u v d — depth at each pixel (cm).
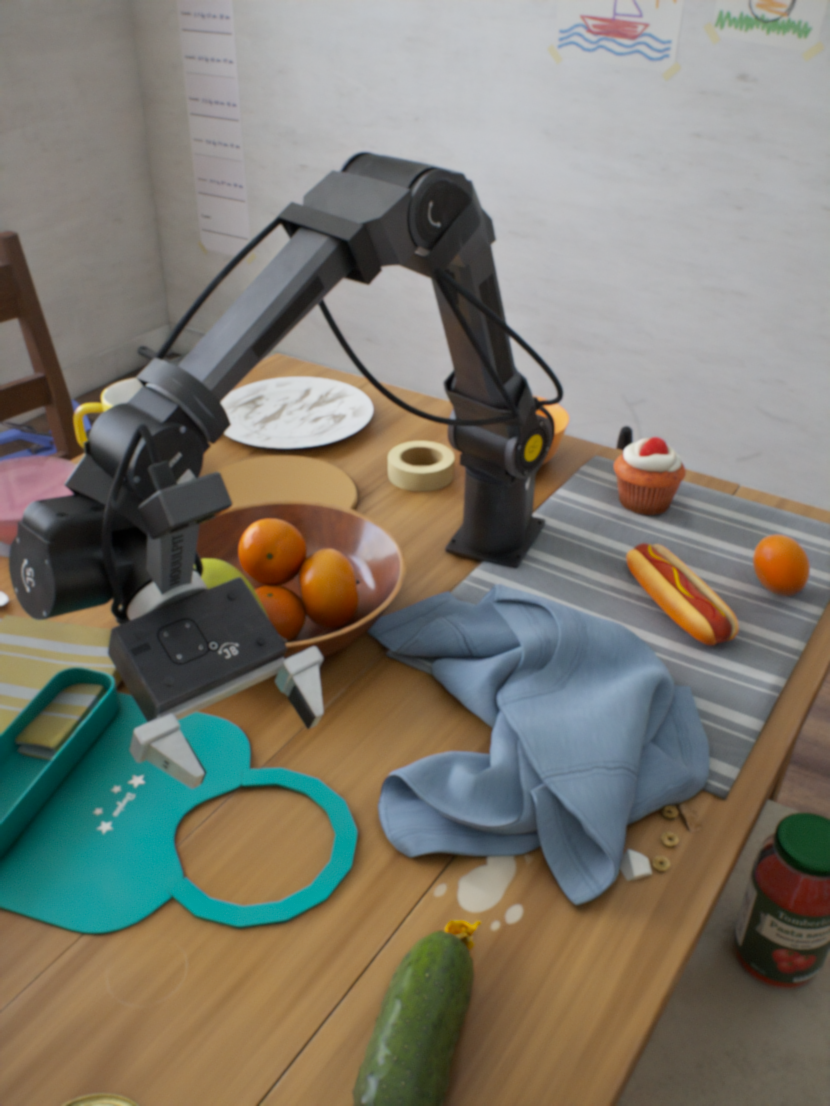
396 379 291.6
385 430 127.5
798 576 94.9
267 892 70.2
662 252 231.2
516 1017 62.6
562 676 84.0
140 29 282.5
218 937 67.2
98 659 88.0
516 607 89.7
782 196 211.1
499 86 233.6
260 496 112.0
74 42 269.4
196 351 70.0
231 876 71.3
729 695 86.6
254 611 70.3
